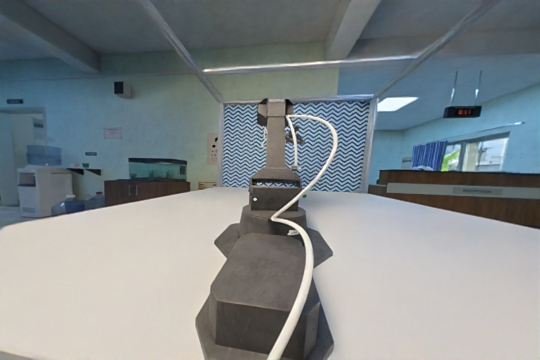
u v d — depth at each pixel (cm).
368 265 20.7
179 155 198.8
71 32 168.2
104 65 199.9
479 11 51.7
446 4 129.9
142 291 15.0
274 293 10.4
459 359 10.1
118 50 191.4
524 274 19.8
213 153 192.9
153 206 51.3
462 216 51.2
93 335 10.9
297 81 175.4
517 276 19.3
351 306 14.0
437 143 352.5
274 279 11.8
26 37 149.6
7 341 10.3
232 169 132.7
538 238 33.0
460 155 328.2
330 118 118.4
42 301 13.5
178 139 197.2
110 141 208.2
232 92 184.6
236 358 9.3
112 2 136.7
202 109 190.4
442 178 207.2
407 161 446.1
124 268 18.4
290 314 8.6
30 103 217.2
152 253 22.0
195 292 15.1
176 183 170.7
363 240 28.9
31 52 199.4
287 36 164.6
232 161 132.1
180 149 198.0
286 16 143.9
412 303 14.6
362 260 21.9
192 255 21.8
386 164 478.6
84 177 217.5
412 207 64.7
